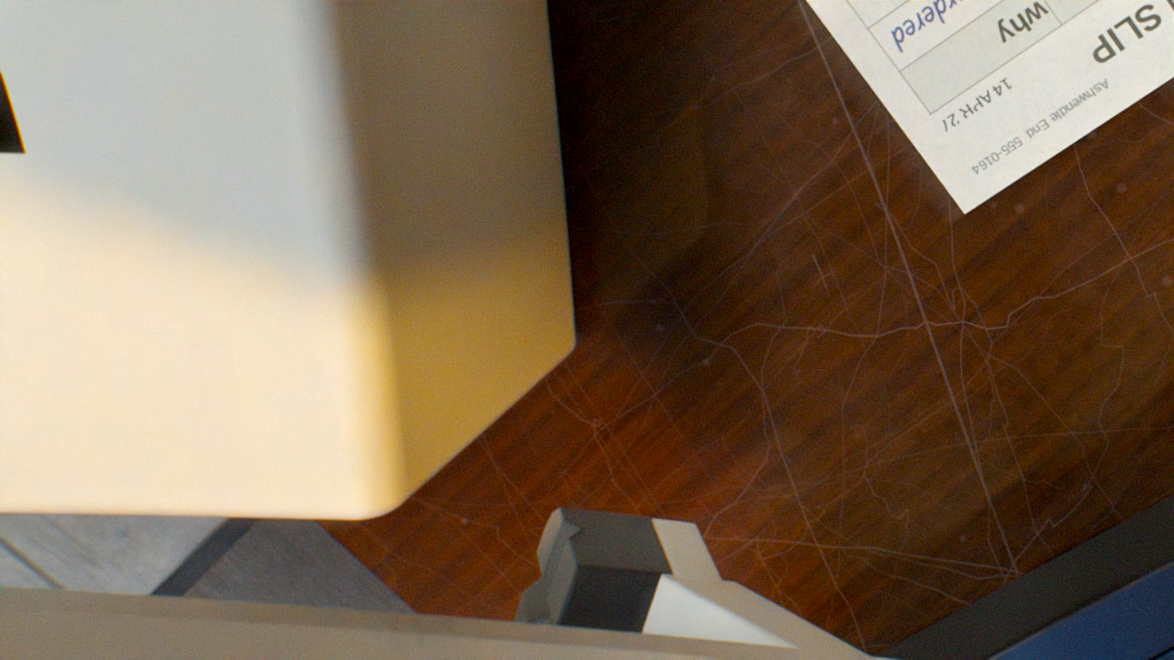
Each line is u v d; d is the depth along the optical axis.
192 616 0.115
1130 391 0.356
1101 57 0.336
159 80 0.274
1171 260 0.346
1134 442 0.359
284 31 0.269
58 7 0.272
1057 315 0.353
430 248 0.300
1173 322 0.350
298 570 1.273
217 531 1.273
